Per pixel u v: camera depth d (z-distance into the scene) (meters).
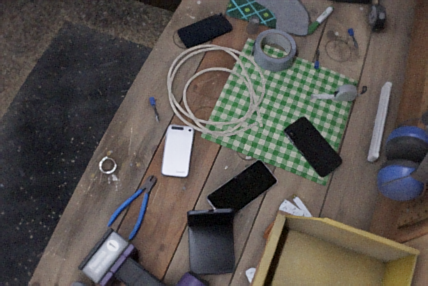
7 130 1.973
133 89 1.059
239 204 0.948
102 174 0.971
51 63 2.125
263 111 1.046
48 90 2.063
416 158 0.659
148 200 0.953
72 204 0.942
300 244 0.724
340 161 0.994
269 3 1.171
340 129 1.036
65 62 2.129
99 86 2.079
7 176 1.884
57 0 2.297
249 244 0.924
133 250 0.849
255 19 1.109
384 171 0.645
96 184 0.962
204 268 0.891
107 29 2.221
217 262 0.897
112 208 0.943
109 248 0.833
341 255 0.718
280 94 1.066
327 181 0.985
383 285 0.685
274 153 1.005
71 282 0.876
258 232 0.934
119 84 2.087
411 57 1.093
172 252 0.911
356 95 1.035
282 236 0.728
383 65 1.119
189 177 0.977
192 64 1.092
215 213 0.829
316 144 1.009
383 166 0.654
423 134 0.635
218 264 0.895
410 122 0.924
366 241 0.643
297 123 1.028
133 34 2.210
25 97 2.044
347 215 0.956
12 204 1.835
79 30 2.209
